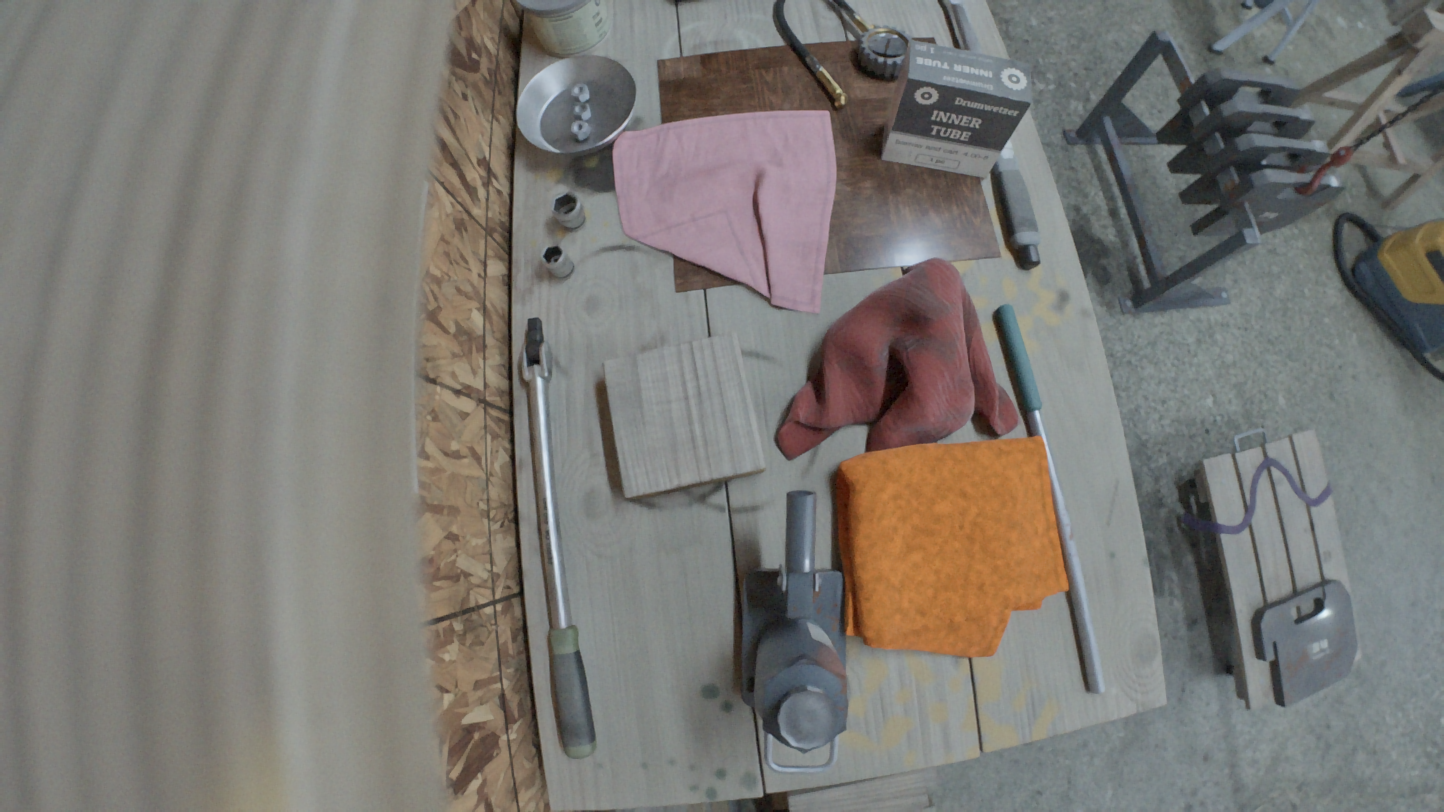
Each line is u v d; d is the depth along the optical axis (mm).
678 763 480
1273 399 1437
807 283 569
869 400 522
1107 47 1697
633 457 498
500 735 450
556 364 557
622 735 486
